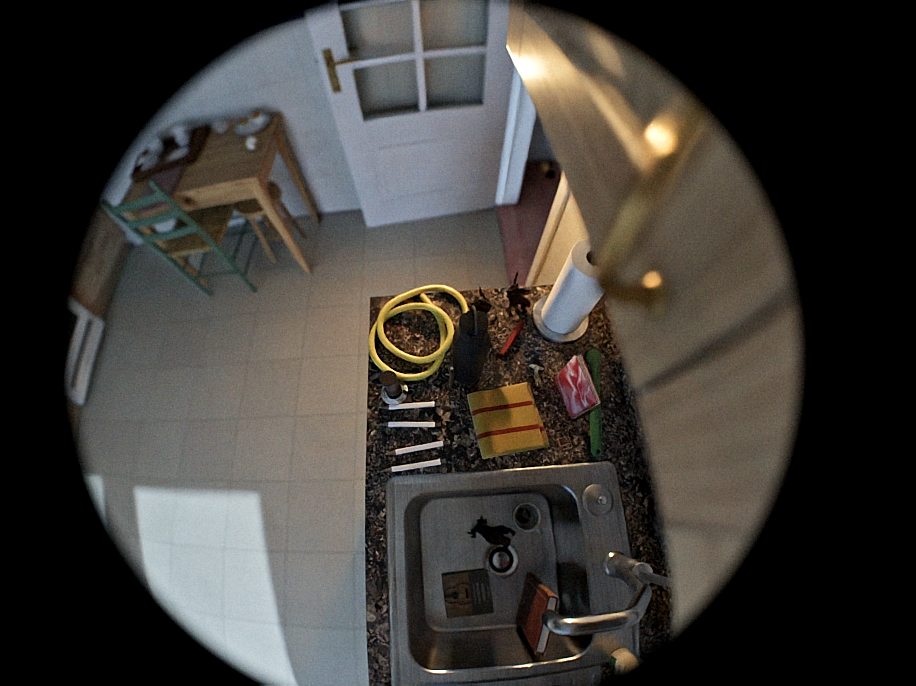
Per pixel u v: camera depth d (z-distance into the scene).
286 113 1.560
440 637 0.671
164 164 1.385
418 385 0.763
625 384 0.720
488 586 0.722
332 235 2.142
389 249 2.069
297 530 1.454
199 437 1.646
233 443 1.627
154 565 1.383
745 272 0.097
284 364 1.790
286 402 1.703
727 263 0.105
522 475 0.672
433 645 0.634
